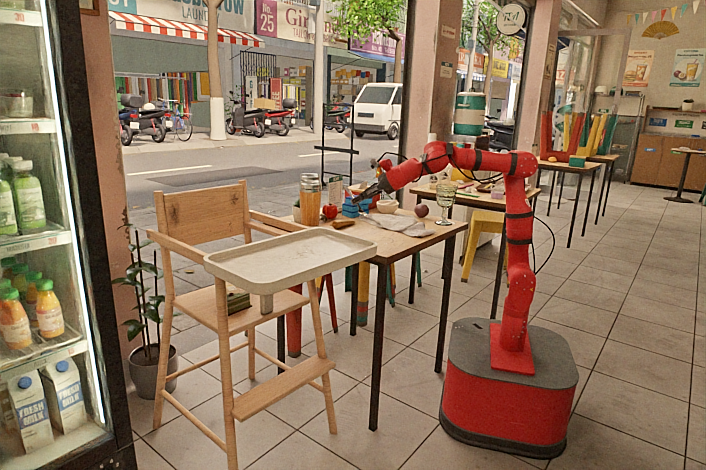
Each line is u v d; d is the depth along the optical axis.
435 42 3.418
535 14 5.517
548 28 5.462
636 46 7.538
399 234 1.698
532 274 1.615
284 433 1.672
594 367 2.178
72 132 0.993
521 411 1.558
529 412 1.551
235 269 1.175
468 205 2.448
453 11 3.523
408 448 1.624
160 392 1.597
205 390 1.896
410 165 1.473
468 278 3.237
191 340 2.276
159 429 1.661
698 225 5.057
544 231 4.540
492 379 1.552
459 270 3.388
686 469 1.558
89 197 1.049
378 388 1.656
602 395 1.963
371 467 1.532
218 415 1.750
